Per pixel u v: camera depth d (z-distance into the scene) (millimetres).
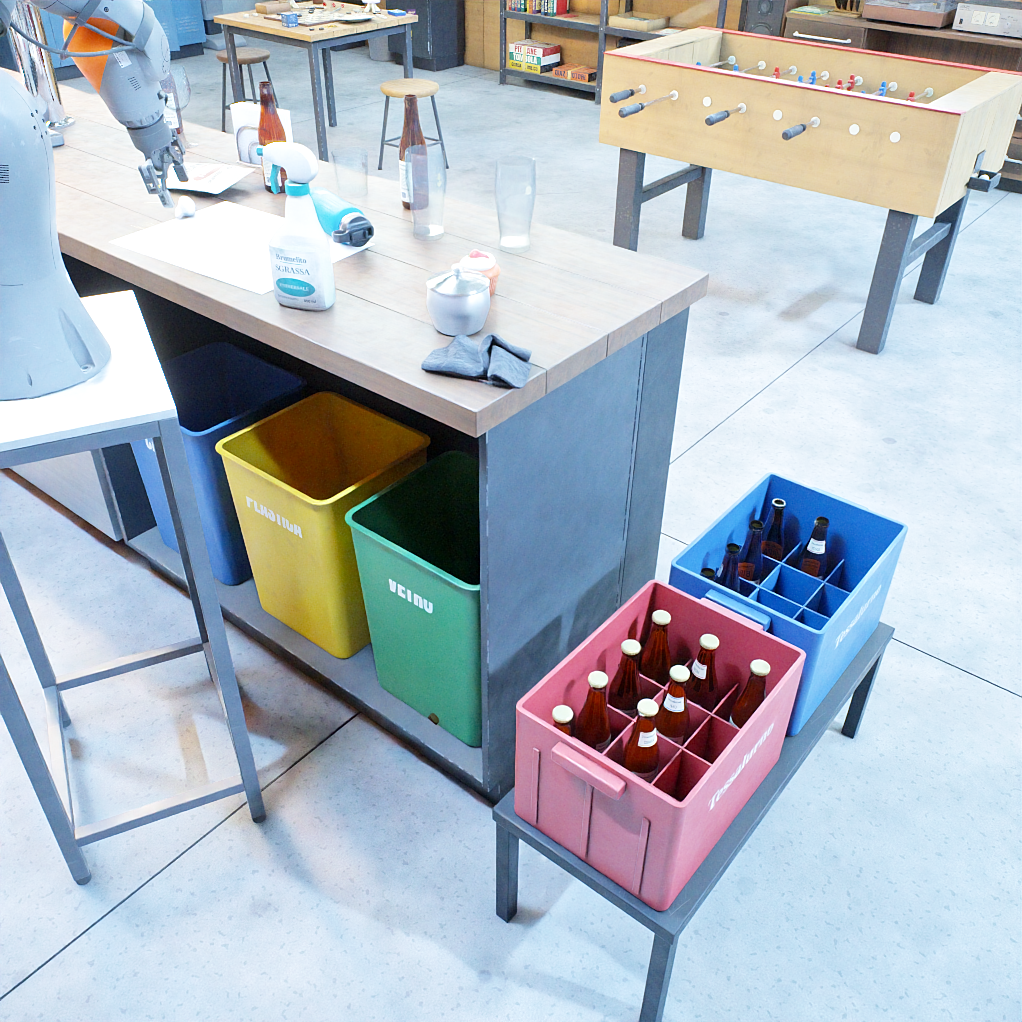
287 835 1966
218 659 1708
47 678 2093
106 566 2645
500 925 1814
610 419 1732
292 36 5054
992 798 2062
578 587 1897
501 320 1611
